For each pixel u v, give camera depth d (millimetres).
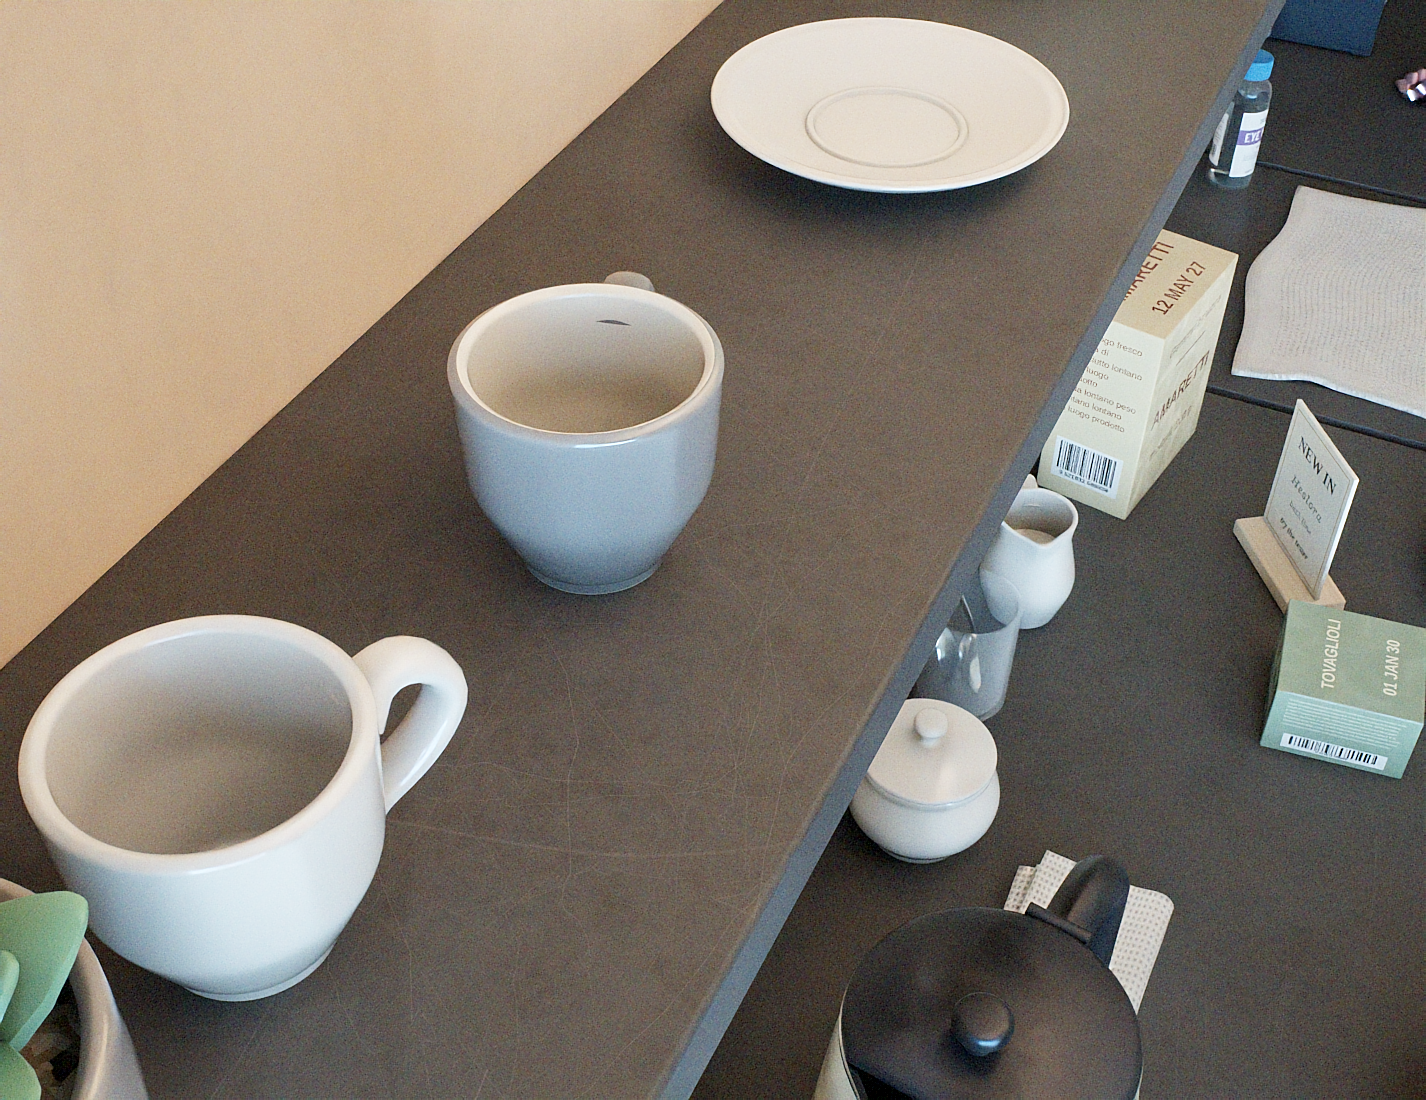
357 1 455
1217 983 972
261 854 295
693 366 413
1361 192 1591
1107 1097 674
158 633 332
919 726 985
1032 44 637
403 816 373
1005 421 475
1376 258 1504
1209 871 1028
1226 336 1424
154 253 412
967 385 487
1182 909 1008
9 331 377
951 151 565
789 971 975
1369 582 1212
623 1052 332
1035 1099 670
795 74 595
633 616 418
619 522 394
